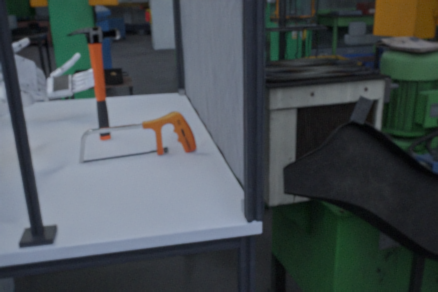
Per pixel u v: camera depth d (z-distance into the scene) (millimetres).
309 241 1559
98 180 1114
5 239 852
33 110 1809
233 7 997
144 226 889
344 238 1377
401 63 1548
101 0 4051
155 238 859
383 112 1655
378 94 1379
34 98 1555
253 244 921
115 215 936
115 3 4067
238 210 946
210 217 919
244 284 947
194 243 891
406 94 1586
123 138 1434
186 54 1910
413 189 1232
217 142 1342
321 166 1106
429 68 1527
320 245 1483
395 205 1168
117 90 6208
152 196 1020
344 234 1372
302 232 1605
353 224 1371
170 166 1194
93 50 1328
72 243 834
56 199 1015
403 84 1581
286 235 1748
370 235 1406
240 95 1009
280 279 1929
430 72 1533
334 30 7061
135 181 1104
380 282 1482
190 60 1775
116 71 3107
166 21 2917
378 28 2438
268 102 1282
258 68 796
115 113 1737
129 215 935
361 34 2987
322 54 7163
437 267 1544
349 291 1452
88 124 1598
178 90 2026
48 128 1560
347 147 1135
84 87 1559
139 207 969
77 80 1582
